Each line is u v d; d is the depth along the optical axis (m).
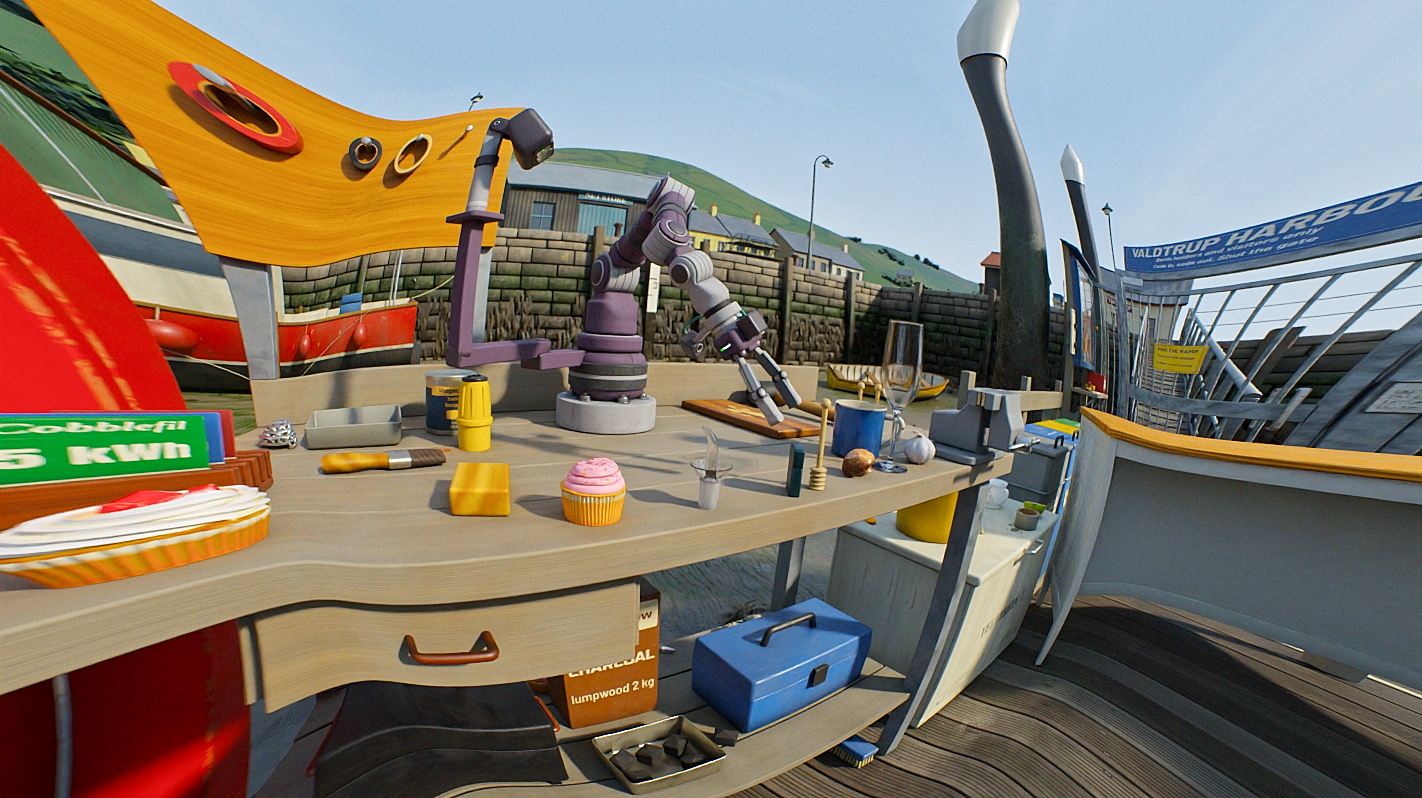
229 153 0.506
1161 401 2.615
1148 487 1.320
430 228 0.753
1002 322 3.121
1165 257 2.510
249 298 0.540
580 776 0.720
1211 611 1.259
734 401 1.247
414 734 0.477
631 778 0.720
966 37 2.554
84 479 0.290
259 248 0.527
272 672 0.285
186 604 0.232
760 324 0.606
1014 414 0.821
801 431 0.937
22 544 0.227
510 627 0.443
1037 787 0.811
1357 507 1.133
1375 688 1.375
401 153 0.625
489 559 0.385
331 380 0.690
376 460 0.522
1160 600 1.312
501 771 0.579
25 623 0.216
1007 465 0.943
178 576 0.237
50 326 0.465
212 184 0.503
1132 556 1.367
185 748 0.610
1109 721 0.992
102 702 0.561
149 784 0.607
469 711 0.597
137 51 0.483
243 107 0.503
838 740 0.906
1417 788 1.082
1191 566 1.263
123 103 0.480
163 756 0.603
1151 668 1.203
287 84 0.521
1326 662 1.374
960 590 1.017
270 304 0.556
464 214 0.515
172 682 0.580
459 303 0.553
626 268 0.844
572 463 0.668
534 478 0.593
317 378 0.660
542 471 0.622
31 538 0.228
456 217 0.520
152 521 0.237
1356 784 1.035
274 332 0.572
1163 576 1.304
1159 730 0.996
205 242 0.506
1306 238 2.214
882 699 1.041
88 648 0.224
